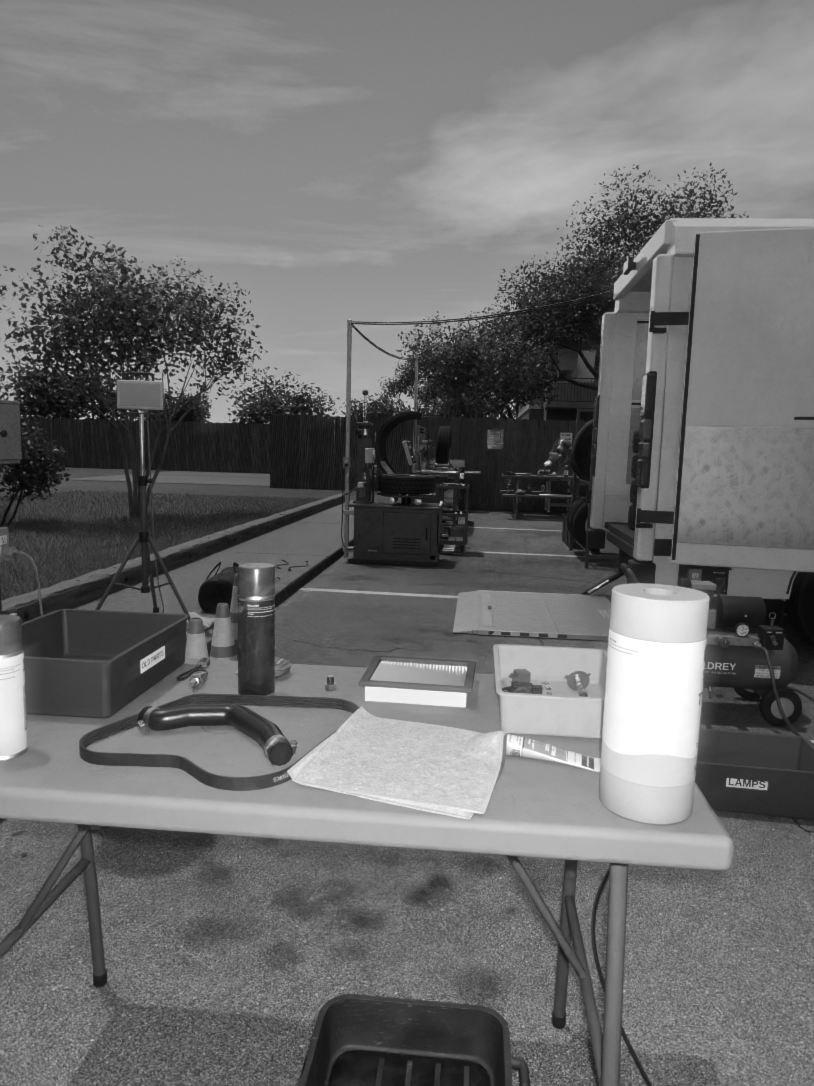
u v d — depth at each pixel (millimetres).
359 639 4556
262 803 923
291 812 912
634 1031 1525
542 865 2127
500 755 1053
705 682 3370
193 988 1612
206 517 10562
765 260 3853
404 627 4890
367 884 2012
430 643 4508
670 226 4182
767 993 1644
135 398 4155
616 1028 990
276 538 8530
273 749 1023
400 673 1393
